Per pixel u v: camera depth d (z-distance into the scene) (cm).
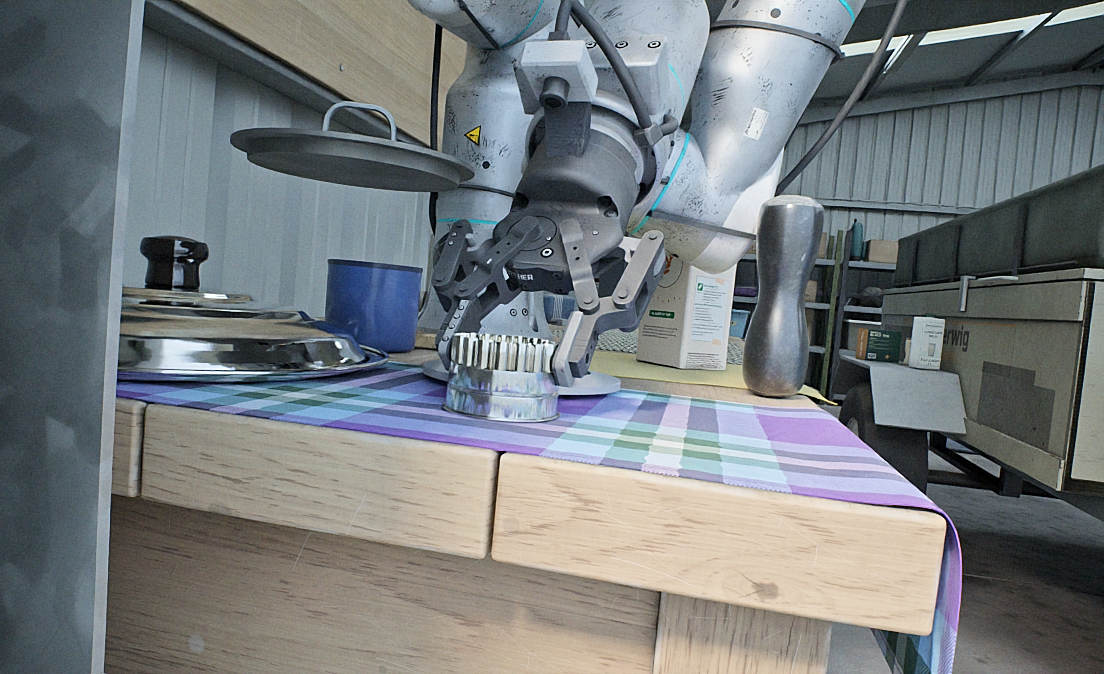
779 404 54.4
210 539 36.7
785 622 29.6
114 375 18.1
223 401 34.9
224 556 36.5
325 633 35.4
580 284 39.9
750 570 27.2
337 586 35.2
